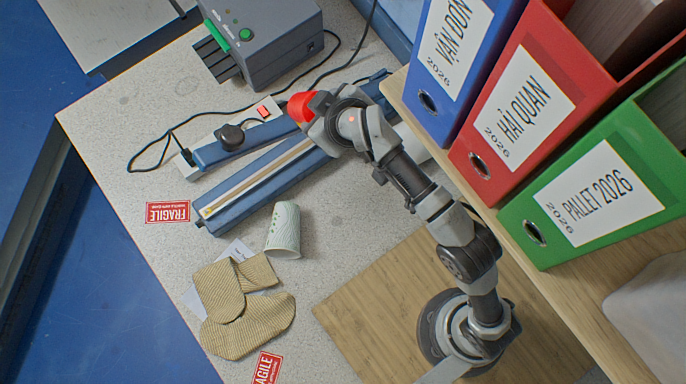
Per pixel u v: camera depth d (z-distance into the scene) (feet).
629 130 1.178
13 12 7.765
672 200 1.192
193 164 4.200
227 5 4.087
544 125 1.450
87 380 6.564
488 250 2.391
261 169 4.122
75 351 6.645
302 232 4.256
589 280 2.074
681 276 1.660
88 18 4.932
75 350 6.648
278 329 4.011
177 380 6.561
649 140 1.143
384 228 4.261
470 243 2.387
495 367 3.953
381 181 2.786
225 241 4.241
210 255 4.215
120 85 4.559
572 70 1.222
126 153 4.416
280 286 4.157
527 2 1.322
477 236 2.399
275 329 4.007
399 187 2.415
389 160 2.382
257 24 4.048
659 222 1.277
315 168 4.276
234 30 4.036
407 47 4.307
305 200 4.317
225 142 3.215
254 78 4.295
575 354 3.972
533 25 1.245
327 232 4.255
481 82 1.692
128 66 5.239
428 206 2.351
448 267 2.505
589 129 2.220
